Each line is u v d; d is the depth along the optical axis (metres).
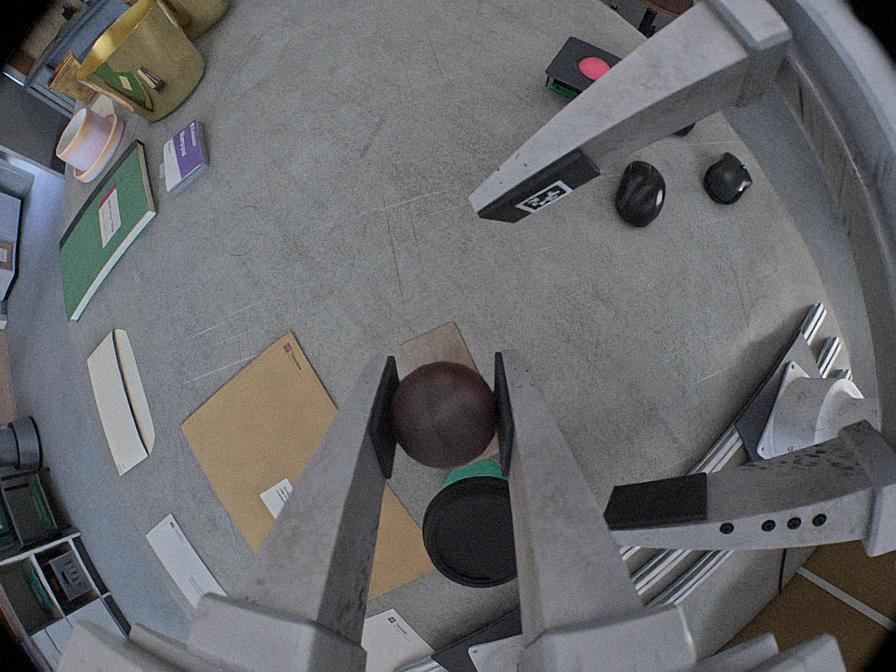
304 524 0.056
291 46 0.396
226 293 0.373
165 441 0.369
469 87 0.369
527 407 0.081
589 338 0.343
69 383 1.270
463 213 0.359
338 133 0.376
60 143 0.330
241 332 0.368
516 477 0.074
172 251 0.385
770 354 0.325
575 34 0.366
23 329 1.361
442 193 0.362
